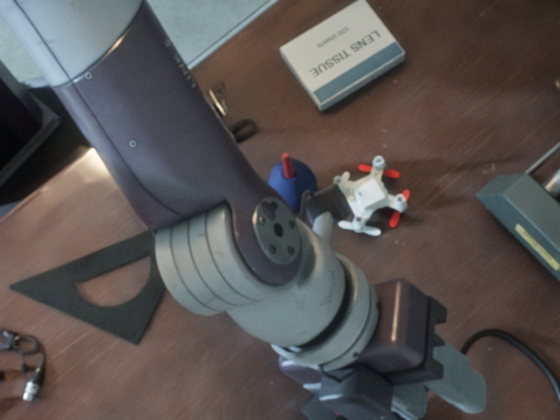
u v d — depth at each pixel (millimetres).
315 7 927
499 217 810
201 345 825
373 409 545
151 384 817
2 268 866
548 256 774
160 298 842
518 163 854
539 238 763
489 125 868
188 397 811
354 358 538
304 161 874
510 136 863
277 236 476
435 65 894
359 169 866
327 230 583
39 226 876
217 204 463
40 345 838
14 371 833
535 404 782
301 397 802
